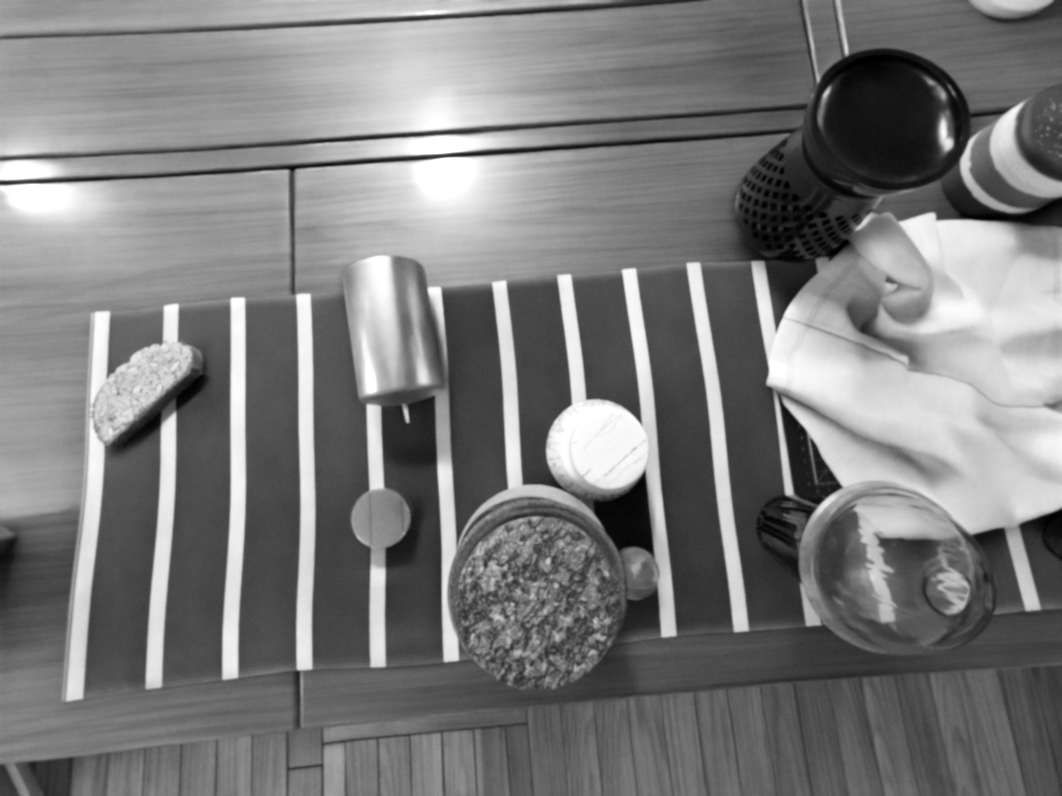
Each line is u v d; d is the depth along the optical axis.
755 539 0.414
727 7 0.495
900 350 0.431
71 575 0.407
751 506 0.418
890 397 0.426
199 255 0.450
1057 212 0.464
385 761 1.180
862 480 0.417
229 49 0.483
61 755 0.387
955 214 0.463
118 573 0.404
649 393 0.433
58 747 0.387
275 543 0.410
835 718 1.205
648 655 0.401
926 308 0.428
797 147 0.360
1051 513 0.420
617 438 0.350
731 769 1.185
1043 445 0.390
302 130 0.471
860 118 0.343
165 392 0.410
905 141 0.339
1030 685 1.222
